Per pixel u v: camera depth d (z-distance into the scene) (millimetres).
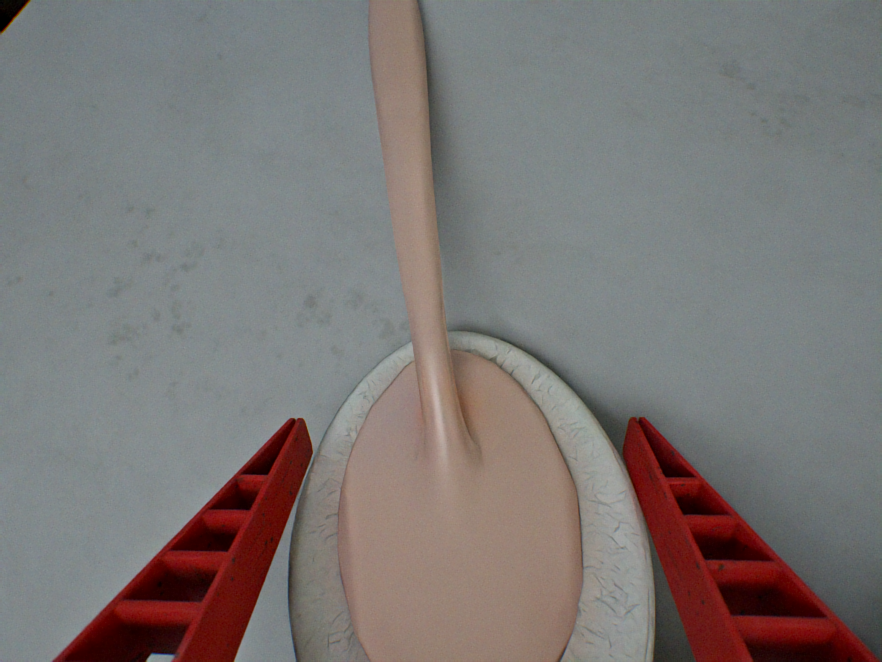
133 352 206
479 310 198
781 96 208
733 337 187
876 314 185
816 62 211
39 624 184
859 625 163
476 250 204
